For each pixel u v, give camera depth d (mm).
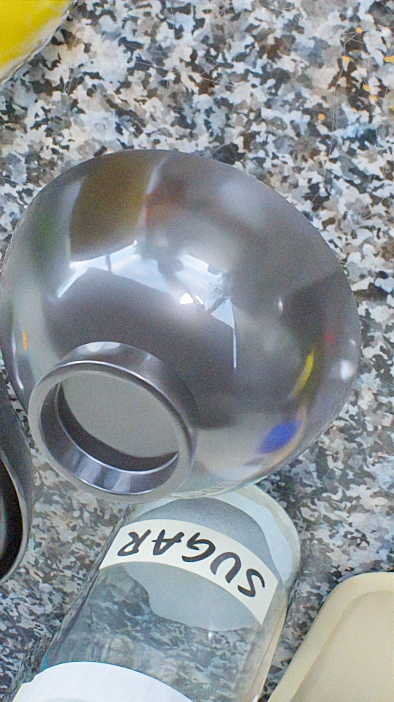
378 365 414
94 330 340
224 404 343
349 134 371
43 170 413
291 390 349
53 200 361
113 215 344
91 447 360
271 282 340
